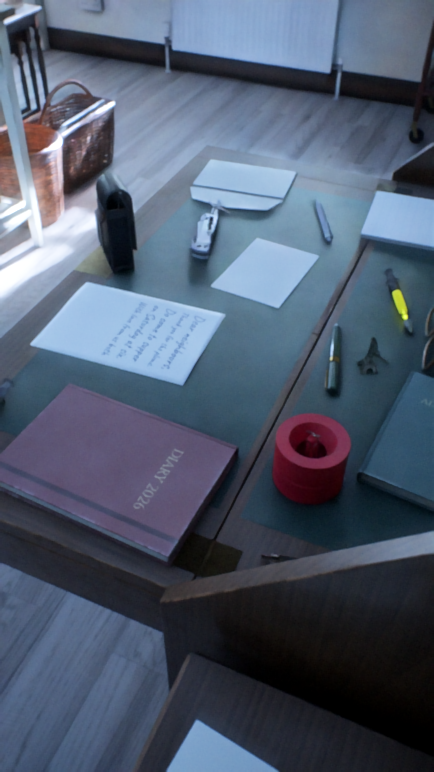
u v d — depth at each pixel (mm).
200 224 1058
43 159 2377
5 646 1357
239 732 518
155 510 648
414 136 3131
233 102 3517
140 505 652
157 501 656
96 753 1213
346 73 3521
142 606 654
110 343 860
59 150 2465
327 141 3168
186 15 3584
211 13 3525
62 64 3928
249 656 576
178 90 3637
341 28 3398
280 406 780
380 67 3441
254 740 514
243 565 626
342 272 985
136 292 944
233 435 745
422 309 920
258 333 878
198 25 3592
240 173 1208
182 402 783
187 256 1013
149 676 1315
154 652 1351
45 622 1395
